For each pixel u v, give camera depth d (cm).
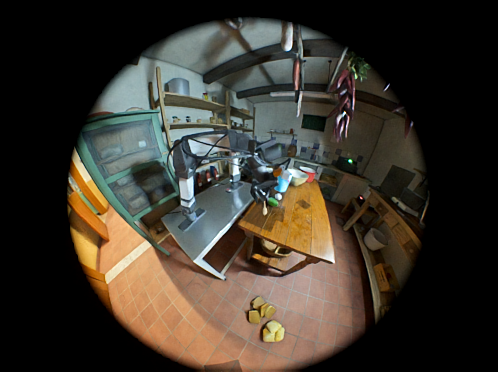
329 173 203.2
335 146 164.0
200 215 55.0
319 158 187.2
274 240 42.5
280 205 64.8
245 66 58.8
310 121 170.0
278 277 80.4
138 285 50.5
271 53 38.9
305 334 32.5
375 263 53.1
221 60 53.1
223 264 92.1
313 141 186.9
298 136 199.2
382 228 76.0
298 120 177.5
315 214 56.7
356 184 142.9
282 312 51.9
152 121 43.3
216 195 75.6
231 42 30.9
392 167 69.6
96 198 98.8
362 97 53.0
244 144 25.0
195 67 56.4
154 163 57.6
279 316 49.3
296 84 35.0
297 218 54.3
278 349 26.2
